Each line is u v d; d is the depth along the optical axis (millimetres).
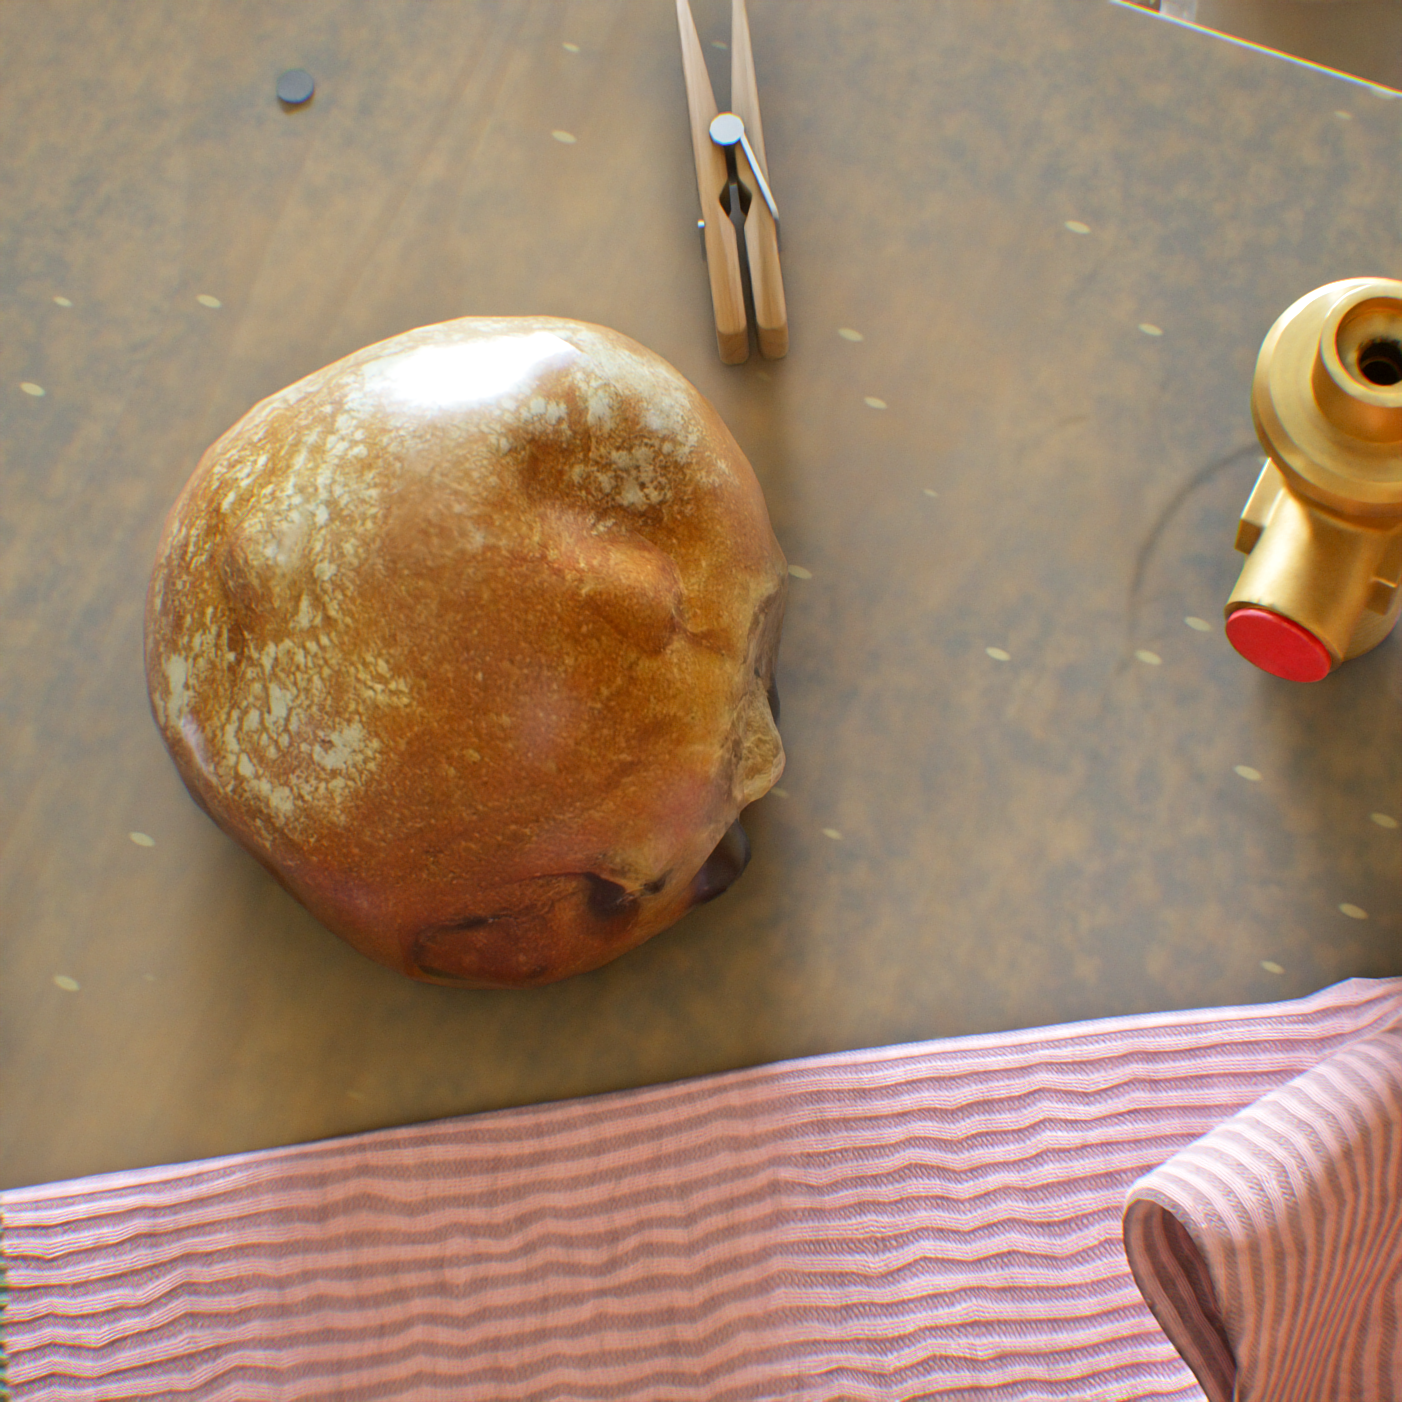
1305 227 515
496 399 440
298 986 474
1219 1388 414
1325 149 521
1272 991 464
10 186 536
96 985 476
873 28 537
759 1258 448
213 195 532
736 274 503
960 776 481
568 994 471
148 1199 459
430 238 526
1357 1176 411
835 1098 455
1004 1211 447
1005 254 517
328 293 523
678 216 524
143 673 497
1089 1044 456
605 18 541
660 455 449
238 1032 472
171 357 520
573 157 530
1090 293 513
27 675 498
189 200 532
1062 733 482
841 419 507
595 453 444
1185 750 480
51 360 521
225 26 546
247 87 540
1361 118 523
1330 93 525
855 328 513
